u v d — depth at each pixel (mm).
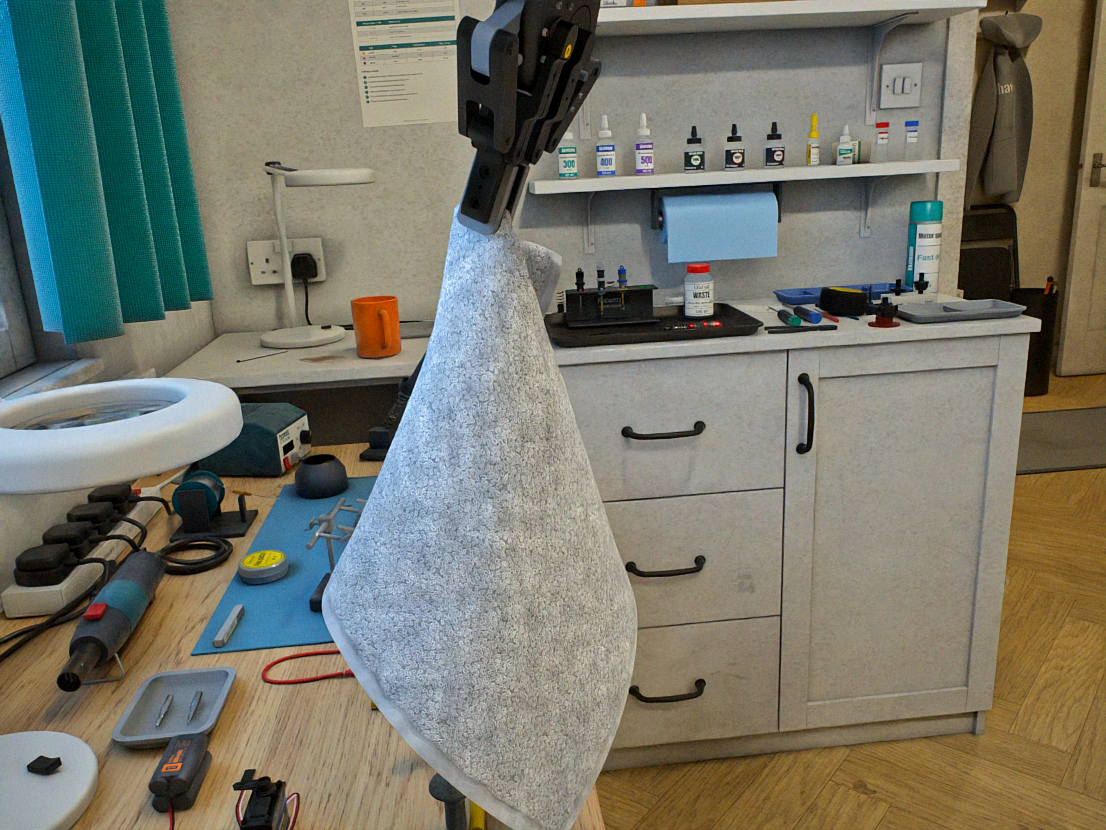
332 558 903
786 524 1614
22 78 865
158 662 819
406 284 1851
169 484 1299
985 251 4353
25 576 913
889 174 1735
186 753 640
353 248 1821
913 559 1668
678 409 1535
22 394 1007
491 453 454
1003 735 1803
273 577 961
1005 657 2073
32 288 1167
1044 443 3484
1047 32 4182
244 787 581
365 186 1790
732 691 1700
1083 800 1616
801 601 1661
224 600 926
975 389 1586
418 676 462
